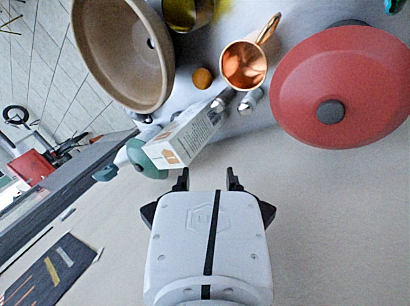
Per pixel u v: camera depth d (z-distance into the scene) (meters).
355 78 0.182
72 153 4.771
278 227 0.251
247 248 0.149
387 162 0.236
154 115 0.715
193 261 0.138
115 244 0.456
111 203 0.735
